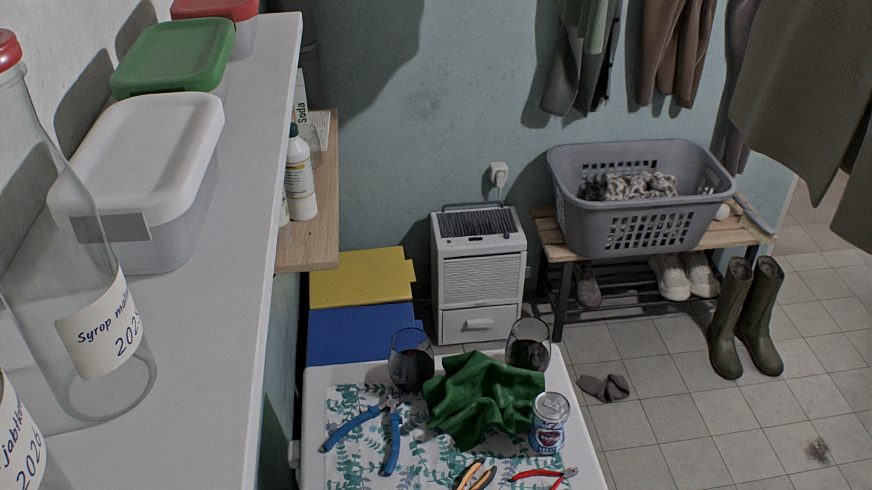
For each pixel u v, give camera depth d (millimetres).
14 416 255
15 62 256
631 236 2347
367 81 2213
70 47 600
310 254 1376
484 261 2384
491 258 2380
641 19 2120
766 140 784
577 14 1491
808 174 738
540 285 2811
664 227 2265
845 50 655
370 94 2243
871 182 605
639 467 2184
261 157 583
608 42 2126
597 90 2240
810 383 2445
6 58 250
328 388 1379
